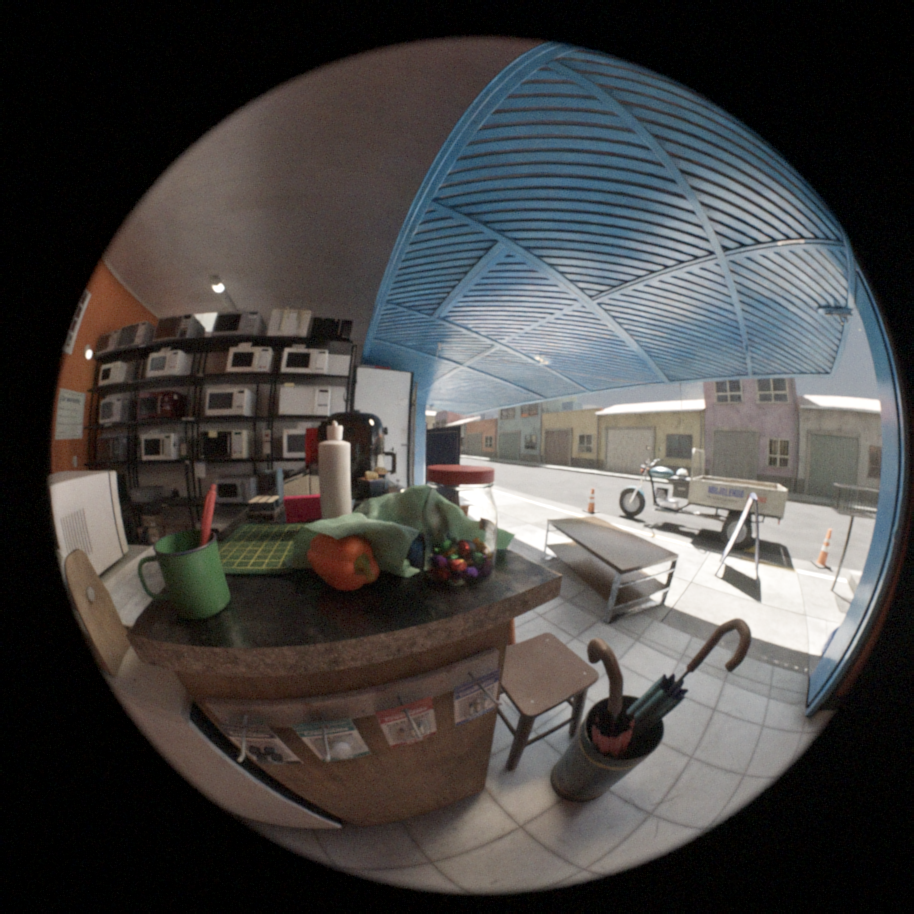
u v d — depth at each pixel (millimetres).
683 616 1241
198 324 1354
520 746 471
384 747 209
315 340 2080
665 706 310
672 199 421
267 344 1912
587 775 289
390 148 775
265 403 2198
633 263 864
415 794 239
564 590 1851
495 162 494
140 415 970
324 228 1495
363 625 200
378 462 1035
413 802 235
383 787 199
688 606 1335
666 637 1088
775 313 609
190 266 1025
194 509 1718
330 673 180
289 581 245
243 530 354
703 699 549
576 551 2289
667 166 284
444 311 1732
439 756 267
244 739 73
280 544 336
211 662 95
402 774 223
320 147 564
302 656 150
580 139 318
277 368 2097
